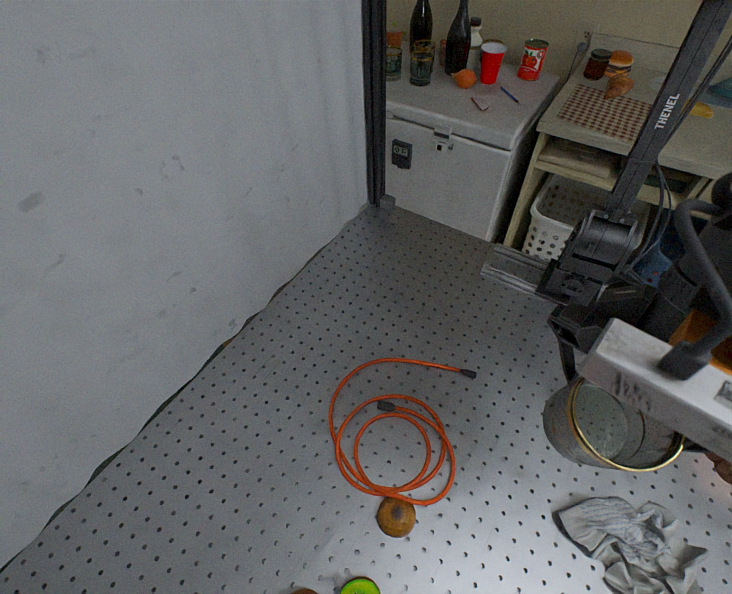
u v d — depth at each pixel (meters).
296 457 0.612
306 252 0.850
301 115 0.653
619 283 0.309
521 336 0.749
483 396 0.675
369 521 0.558
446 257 0.876
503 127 1.304
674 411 0.172
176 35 0.433
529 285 0.804
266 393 0.678
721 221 0.201
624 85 1.294
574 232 0.680
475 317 0.782
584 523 0.526
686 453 0.616
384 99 0.786
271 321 0.770
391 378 0.696
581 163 1.323
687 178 1.227
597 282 0.710
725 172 1.076
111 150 0.425
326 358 0.720
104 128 0.409
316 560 0.529
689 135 1.180
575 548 0.538
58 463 0.535
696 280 0.224
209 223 0.587
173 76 0.444
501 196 1.511
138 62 0.411
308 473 0.598
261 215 0.678
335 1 0.609
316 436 0.633
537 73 1.496
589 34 1.491
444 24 1.732
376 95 0.763
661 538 0.524
